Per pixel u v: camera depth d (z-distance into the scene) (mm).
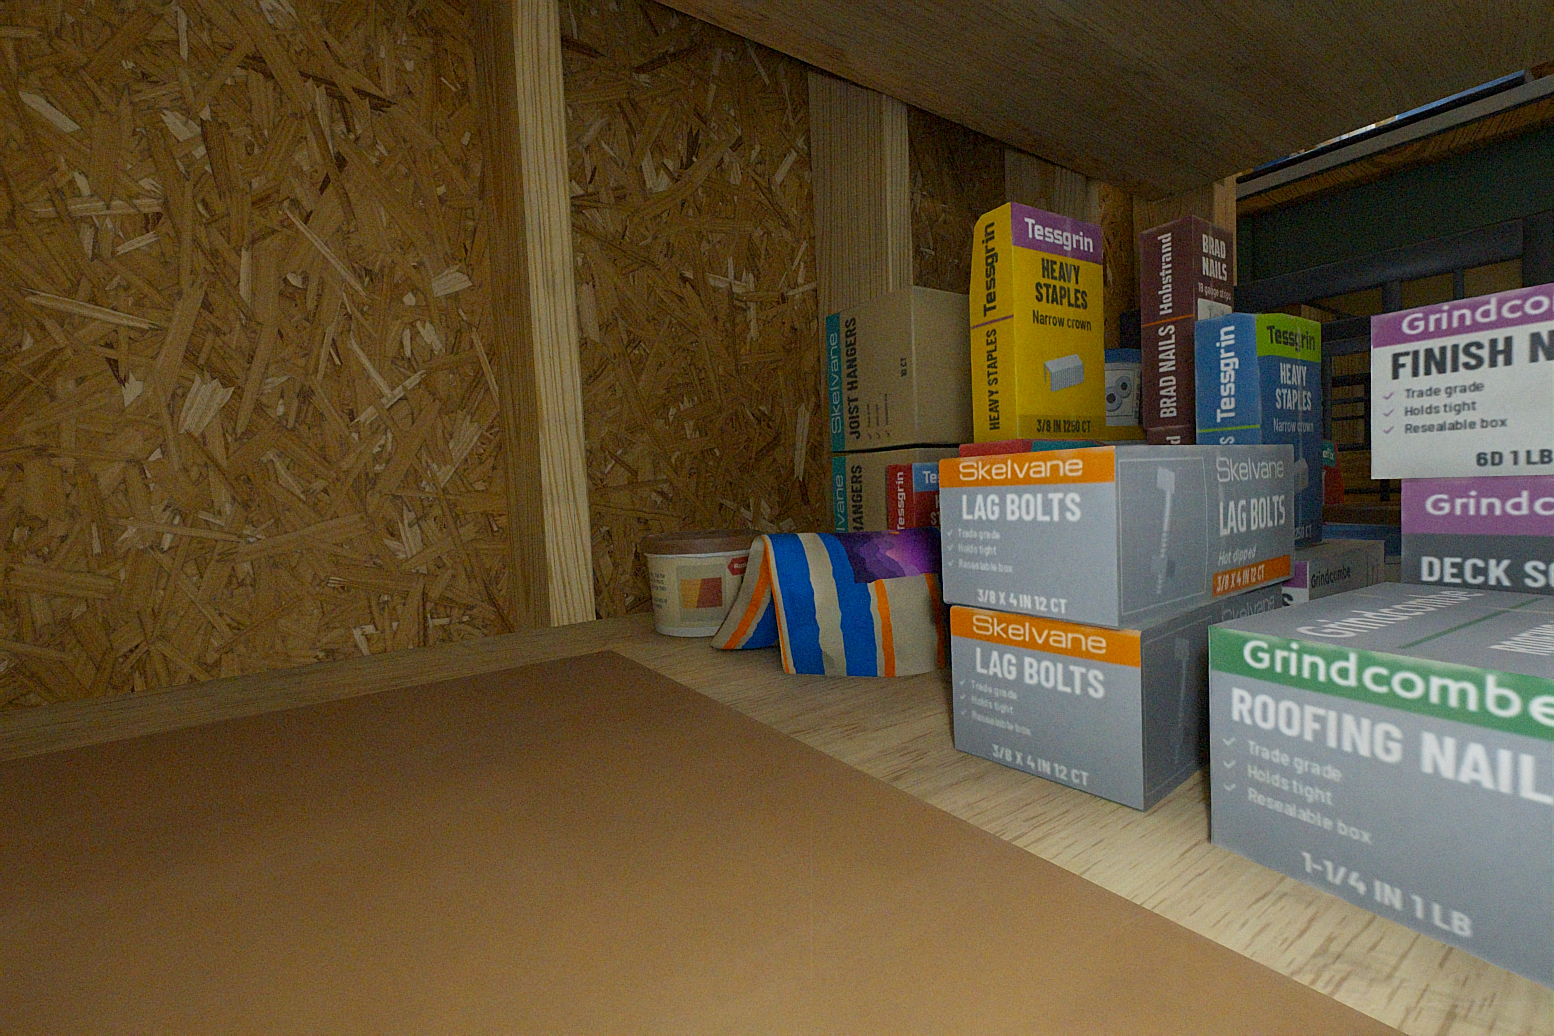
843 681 346
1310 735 159
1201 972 129
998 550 231
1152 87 732
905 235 782
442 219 631
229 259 543
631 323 739
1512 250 510
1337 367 1725
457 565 642
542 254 547
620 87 728
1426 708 140
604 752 254
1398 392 241
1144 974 130
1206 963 132
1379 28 650
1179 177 962
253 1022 128
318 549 579
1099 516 201
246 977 140
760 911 154
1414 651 146
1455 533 224
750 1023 122
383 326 605
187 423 530
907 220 783
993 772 232
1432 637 157
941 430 554
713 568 462
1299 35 655
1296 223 1104
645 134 745
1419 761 142
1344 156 1024
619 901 160
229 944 151
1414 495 231
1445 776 138
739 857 177
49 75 484
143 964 146
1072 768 215
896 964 135
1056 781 220
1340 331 843
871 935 144
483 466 654
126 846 198
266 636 560
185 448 529
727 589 467
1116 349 503
